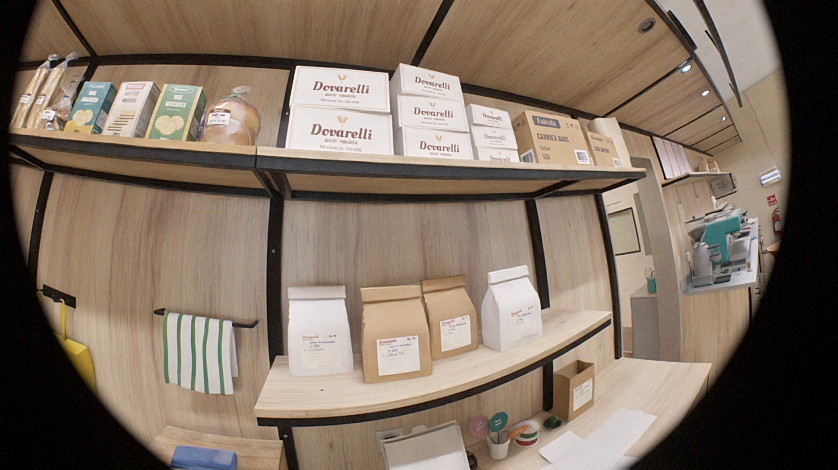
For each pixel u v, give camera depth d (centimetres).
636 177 87.6
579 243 101.2
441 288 64.0
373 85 63.3
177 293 51.6
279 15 71.7
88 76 59.0
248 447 33.9
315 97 57.9
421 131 65.0
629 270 207.1
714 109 133.5
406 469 32.0
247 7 66.3
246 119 53.0
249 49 82.8
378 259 74.9
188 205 62.6
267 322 55.8
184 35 69.7
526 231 94.8
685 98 122.0
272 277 61.4
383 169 53.4
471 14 77.3
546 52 93.4
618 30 77.7
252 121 54.9
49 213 39.0
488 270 83.5
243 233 65.6
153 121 44.6
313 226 73.1
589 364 64.4
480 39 88.0
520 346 51.8
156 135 44.0
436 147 64.6
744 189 236.8
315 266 68.6
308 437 44.9
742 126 246.8
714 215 144.5
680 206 159.4
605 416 45.7
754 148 220.1
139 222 54.4
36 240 32.0
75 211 44.8
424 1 72.4
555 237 98.1
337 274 69.5
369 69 99.3
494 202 95.6
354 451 45.9
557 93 121.5
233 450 31.0
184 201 62.5
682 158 199.4
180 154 41.0
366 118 59.9
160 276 51.4
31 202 35.5
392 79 76.1
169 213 59.4
